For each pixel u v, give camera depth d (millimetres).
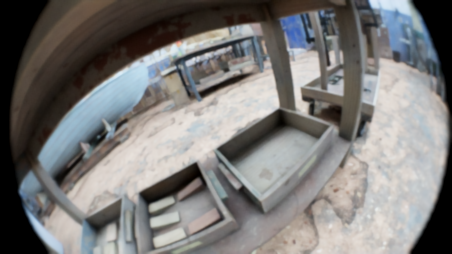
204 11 341
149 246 253
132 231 270
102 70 259
